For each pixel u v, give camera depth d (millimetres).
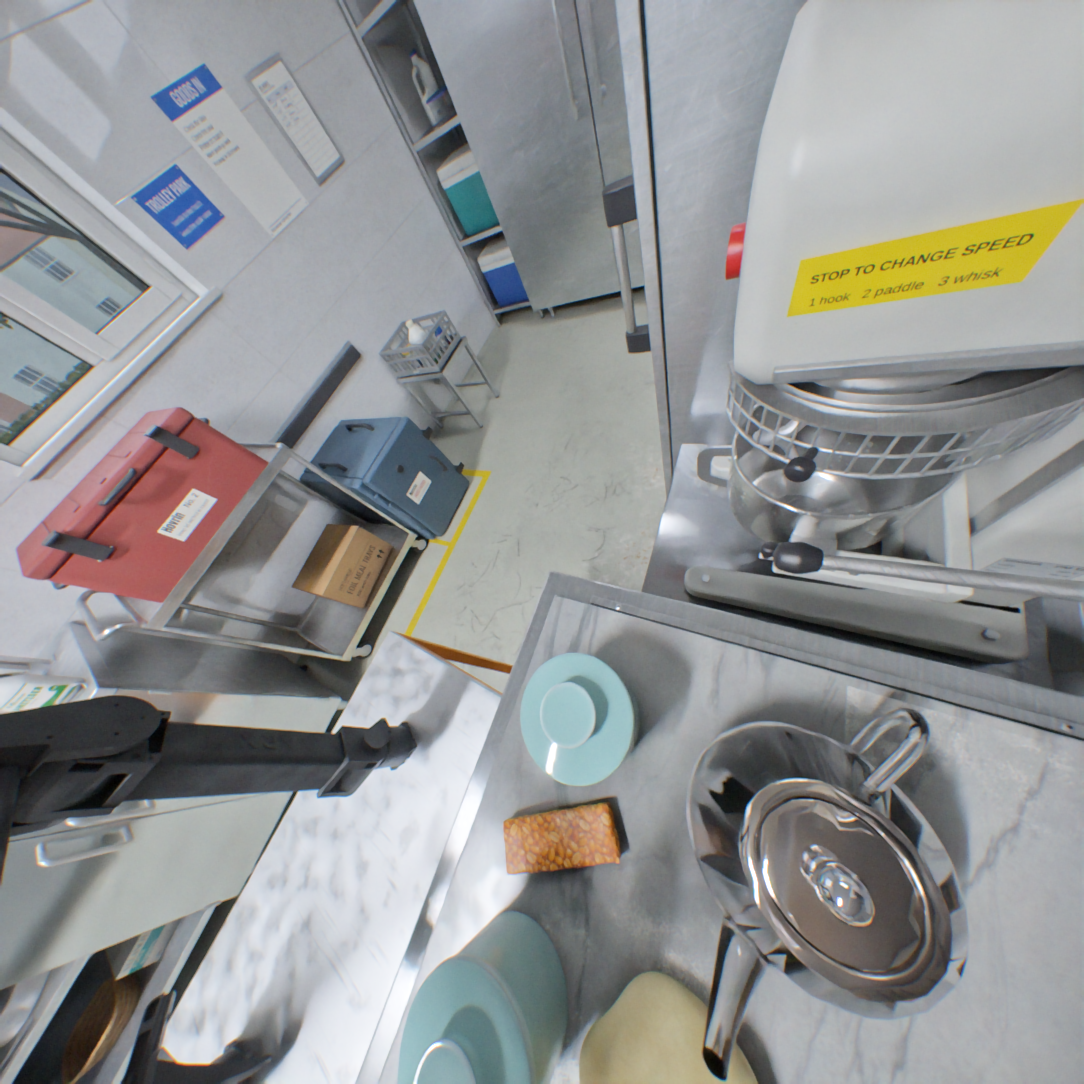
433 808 495
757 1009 236
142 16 1124
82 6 1032
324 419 1823
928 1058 204
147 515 1003
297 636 1898
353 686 1701
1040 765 235
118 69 1103
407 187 1993
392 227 1959
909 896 171
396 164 1916
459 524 1930
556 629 426
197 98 1253
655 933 272
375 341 1988
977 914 219
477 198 2087
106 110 1097
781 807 203
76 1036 1194
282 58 1424
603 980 272
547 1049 231
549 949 284
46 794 248
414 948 351
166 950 1270
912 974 160
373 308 1945
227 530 1137
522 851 320
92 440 1186
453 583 1745
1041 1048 192
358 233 1808
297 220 1574
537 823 326
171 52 1187
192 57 1229
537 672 319
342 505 1950
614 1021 246
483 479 2025
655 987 249
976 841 232
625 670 371
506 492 1895
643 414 1749
